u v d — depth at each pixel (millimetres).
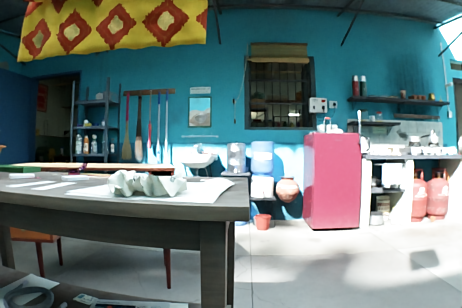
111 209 432
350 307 1222
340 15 3220
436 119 3073
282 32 3294
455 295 1097
